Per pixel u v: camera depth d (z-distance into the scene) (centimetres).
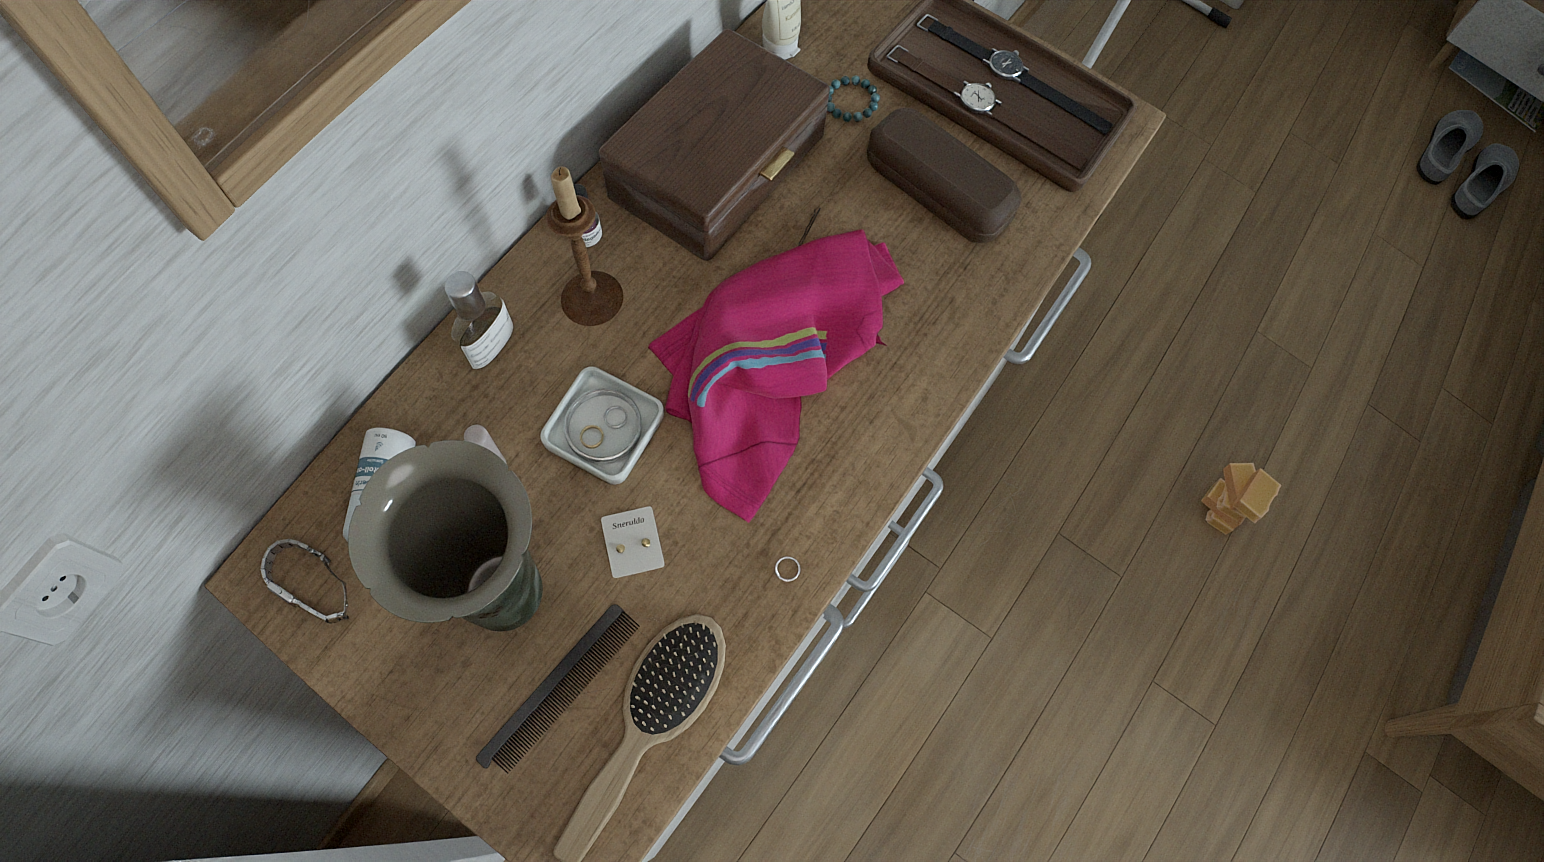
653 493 81.5
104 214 48.8
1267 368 181.0
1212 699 157.2
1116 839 148.4
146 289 54.6
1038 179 95.5
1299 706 157.4
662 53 91.9
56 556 58.3
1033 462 171.1
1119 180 96.2
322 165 62.0
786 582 79.4
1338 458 174.9
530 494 80.9
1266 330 184.1
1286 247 191.9
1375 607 164.5
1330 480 173.1
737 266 89.8
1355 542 168.9
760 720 152.7
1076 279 100.0
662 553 79.7
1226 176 197.6
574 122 86.3
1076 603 162.2
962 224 90.1
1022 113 97.8
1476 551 169.5
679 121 86.4
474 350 81.1
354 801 139.0
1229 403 177.7
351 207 67.2
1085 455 172.1
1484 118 211.2
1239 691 157.9
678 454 82.9
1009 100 98.4
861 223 92.3
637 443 82.6
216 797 99.7
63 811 75.3
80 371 53.4
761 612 78.4
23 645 61.0
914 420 85.2
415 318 83.2
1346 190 198.9
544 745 73.7
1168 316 183.7
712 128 86.3
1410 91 212.2
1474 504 173.1
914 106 98.0
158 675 77.9
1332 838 149.4
